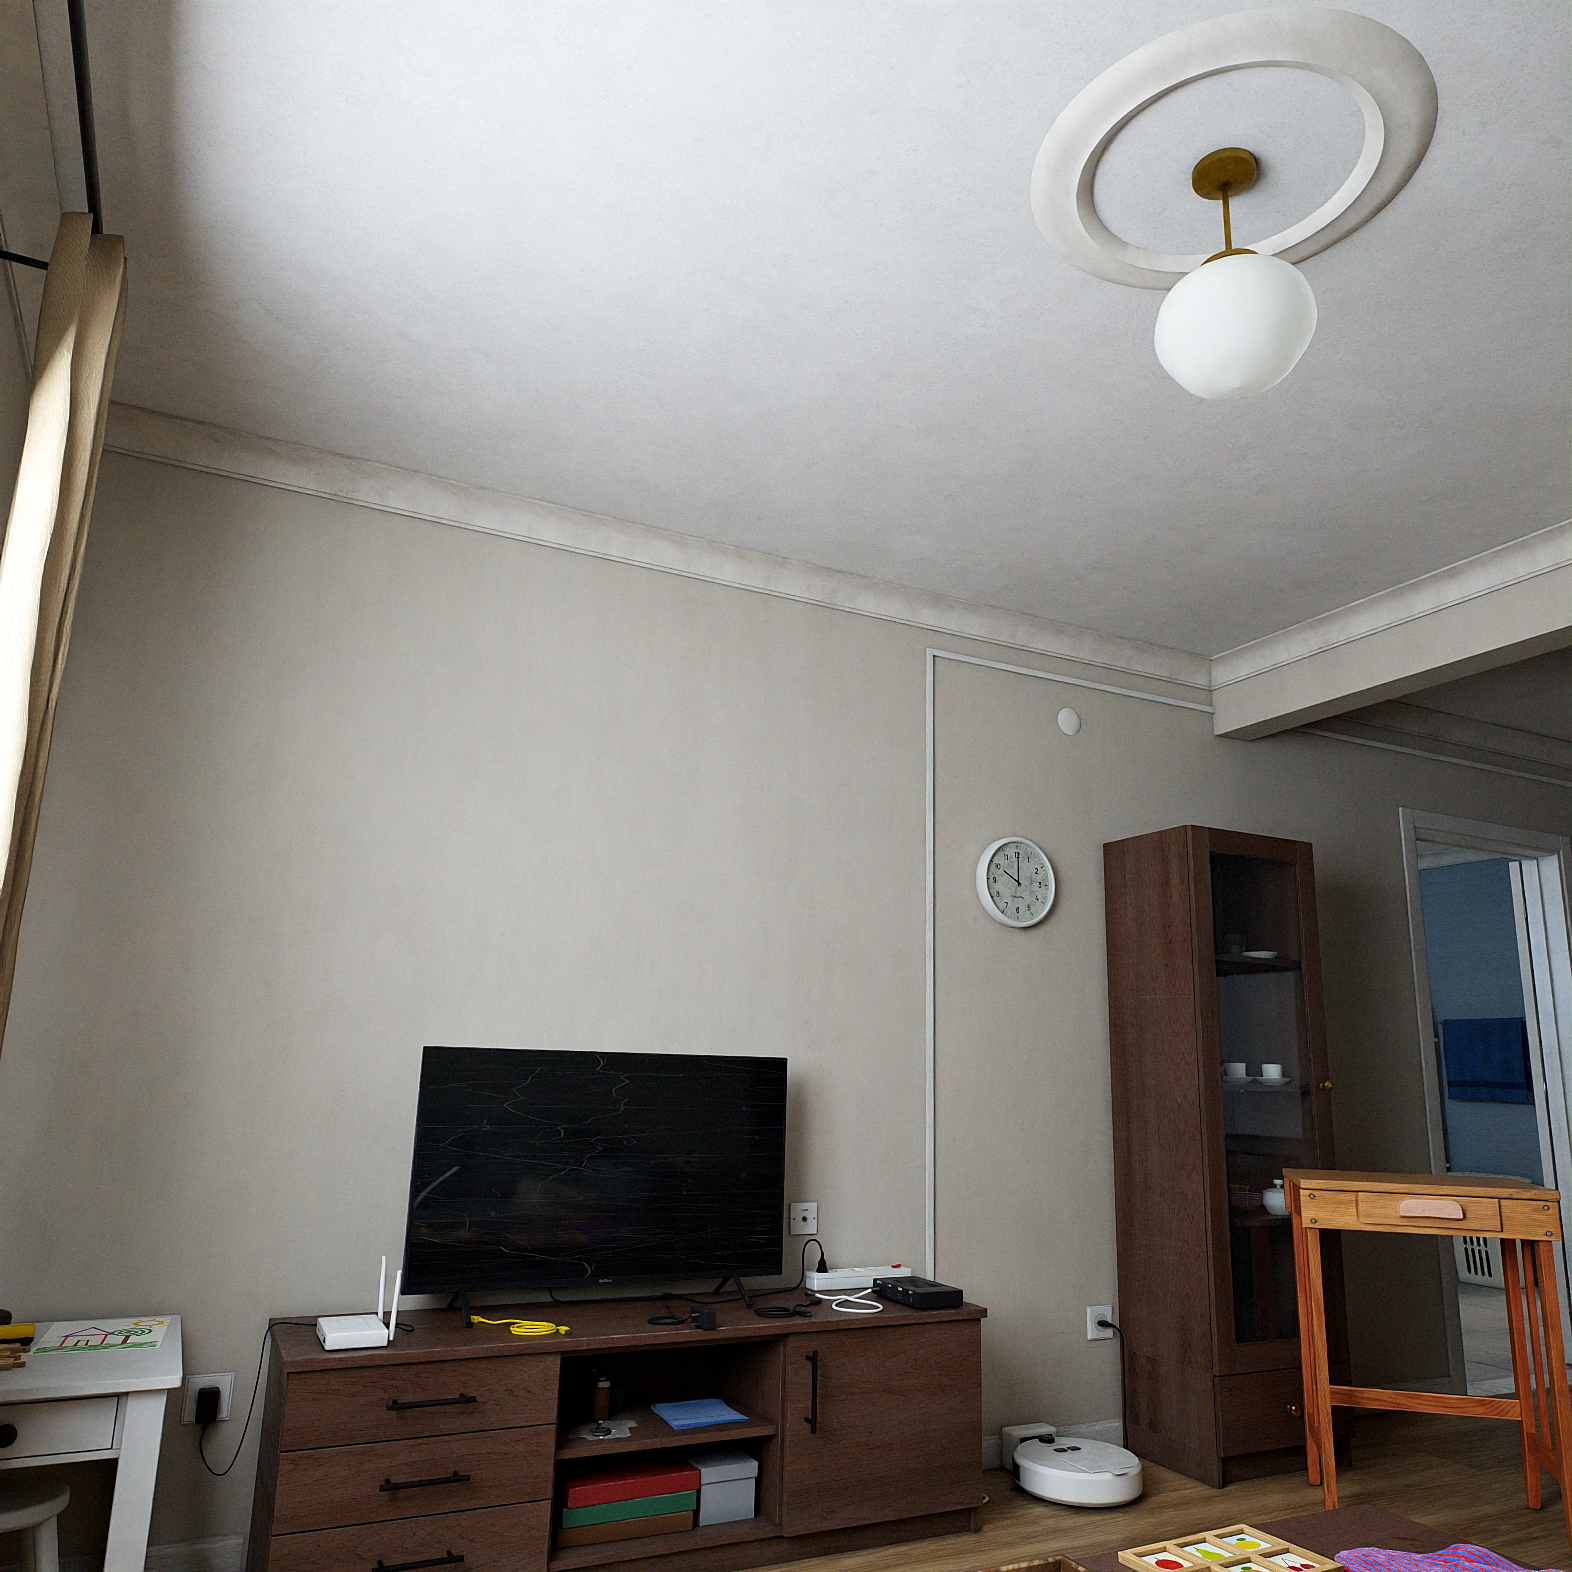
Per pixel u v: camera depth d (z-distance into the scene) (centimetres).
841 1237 324.9
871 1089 337.5
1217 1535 162.8
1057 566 349.1
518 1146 276.5
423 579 307.5
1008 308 232.9
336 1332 233.3
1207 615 382.6
